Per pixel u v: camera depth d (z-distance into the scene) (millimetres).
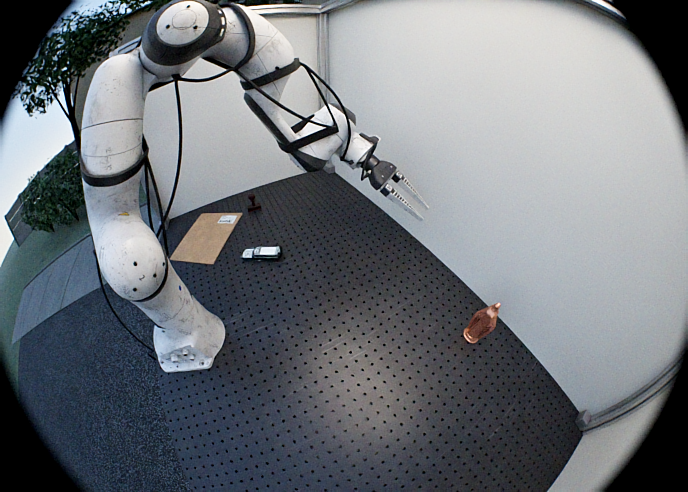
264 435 328
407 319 537
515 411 318
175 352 384
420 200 607
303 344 491
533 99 258
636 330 125
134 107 174
